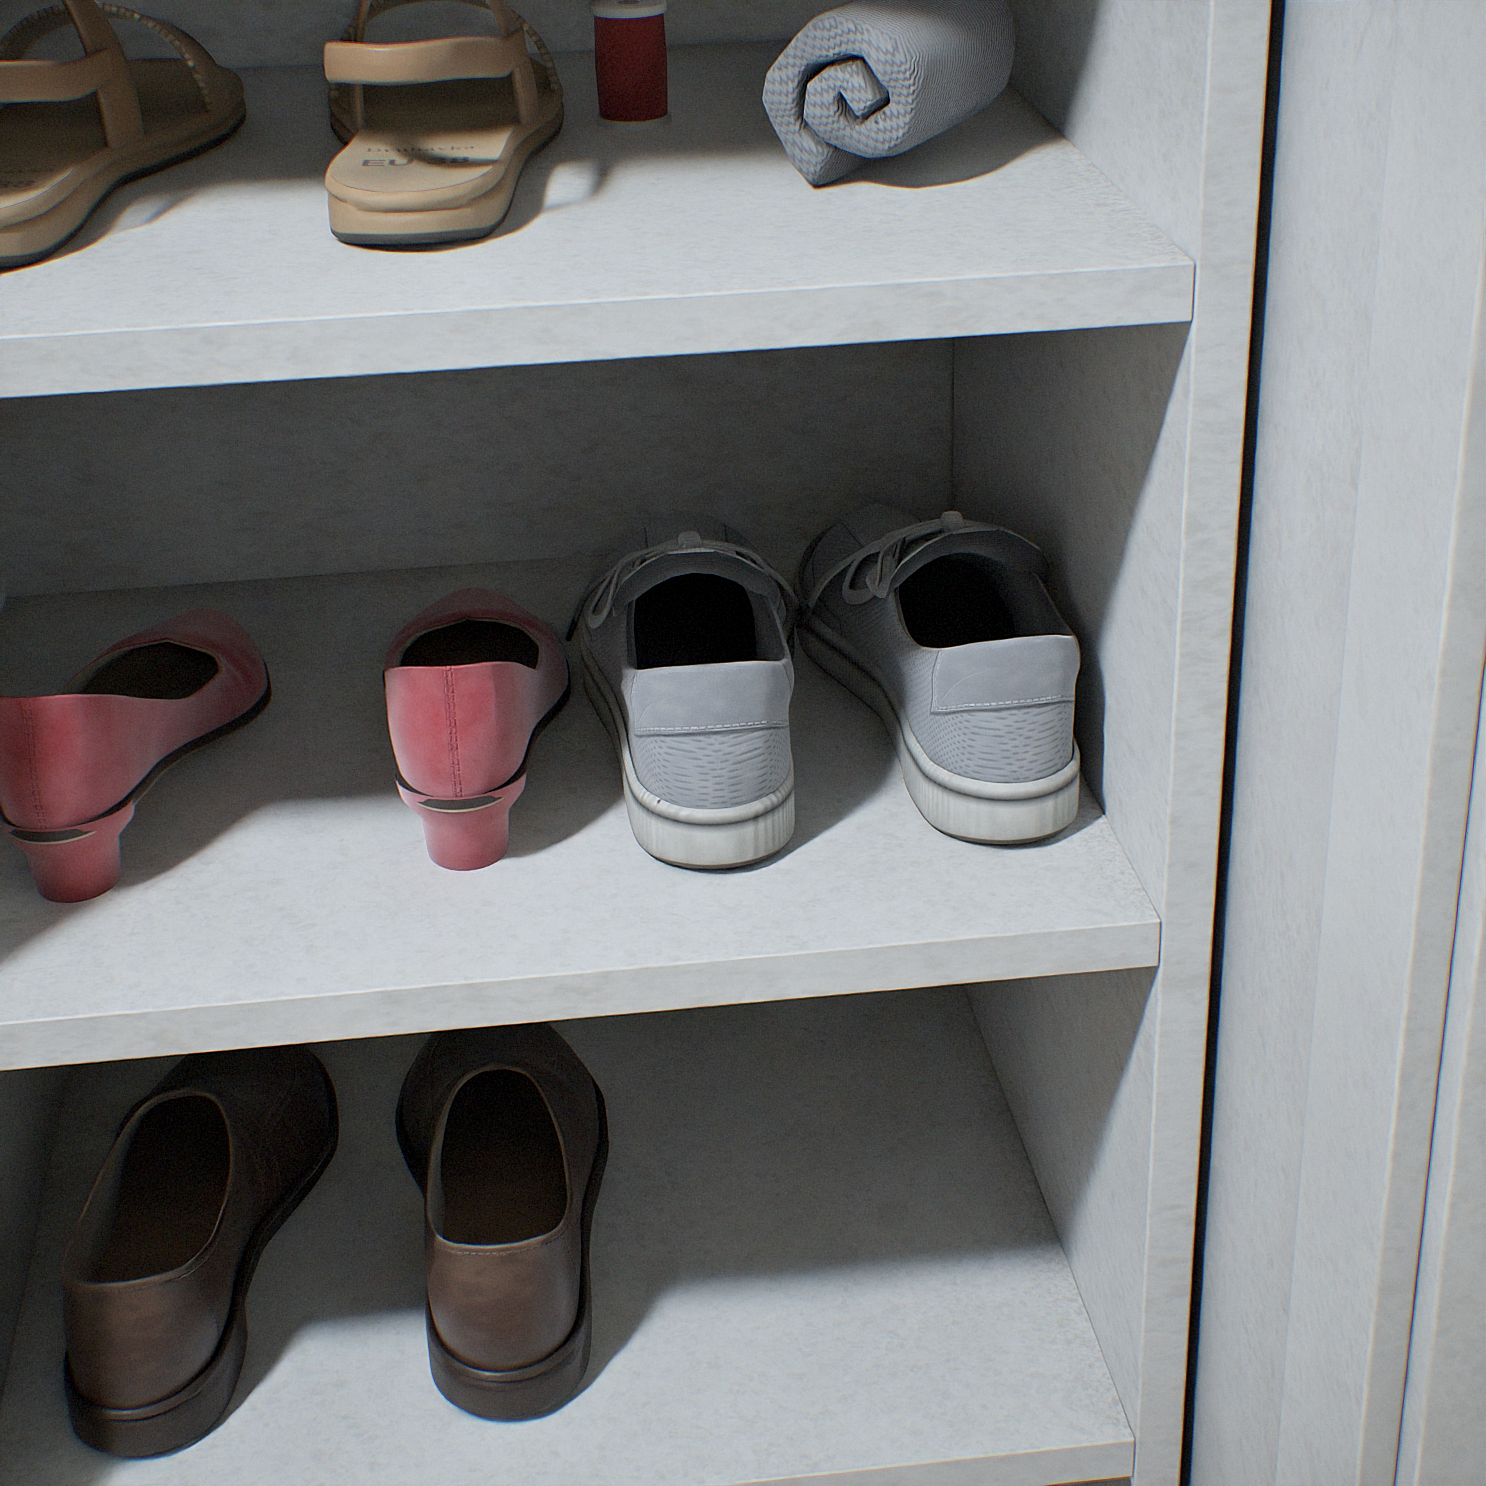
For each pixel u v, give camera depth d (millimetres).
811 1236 1044
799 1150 1098
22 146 846
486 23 1025
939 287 729
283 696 1007
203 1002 804
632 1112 1127
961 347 1094
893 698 938
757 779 856
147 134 857
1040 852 876
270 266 758
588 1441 939
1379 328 622
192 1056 1118
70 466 1085
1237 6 703
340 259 763
